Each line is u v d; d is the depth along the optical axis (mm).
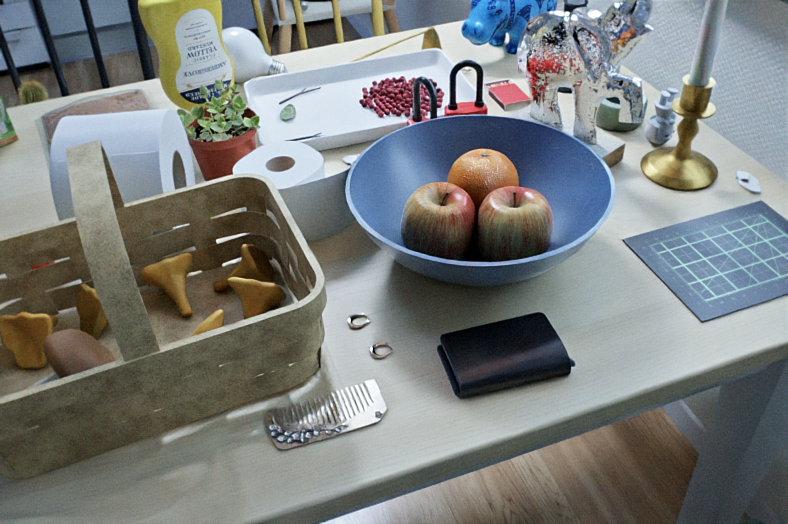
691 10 1134
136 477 564
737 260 723
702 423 1391
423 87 1025
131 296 498
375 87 1045
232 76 939
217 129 826
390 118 973
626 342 649
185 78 892
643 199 813
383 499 669
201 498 547
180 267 693
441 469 571
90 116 727
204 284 729
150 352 527
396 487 565
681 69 1193
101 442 570
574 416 592
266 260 731
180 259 691
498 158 742
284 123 976
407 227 699
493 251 693
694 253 734
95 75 2873
